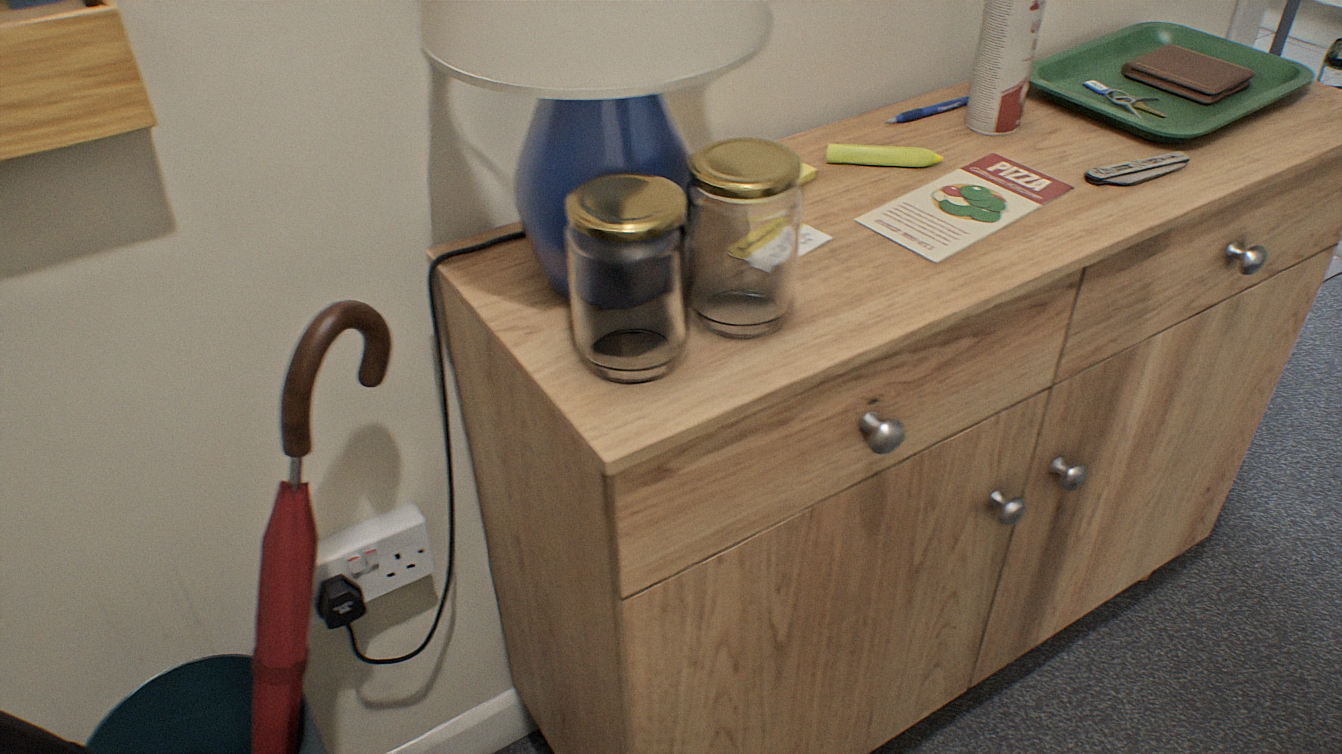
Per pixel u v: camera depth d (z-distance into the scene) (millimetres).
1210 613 1610
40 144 700
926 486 1014
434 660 1290
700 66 691
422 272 983
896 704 1263
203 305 882
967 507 1086
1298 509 1779
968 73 1250
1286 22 2531
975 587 1206
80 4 703
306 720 958
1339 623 1592
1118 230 962
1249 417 1399
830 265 922
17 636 954
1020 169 1053
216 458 968
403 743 1344
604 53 664
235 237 866
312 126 852
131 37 746
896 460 957
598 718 1043
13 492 879
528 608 1142
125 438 908
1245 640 1570
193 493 975
